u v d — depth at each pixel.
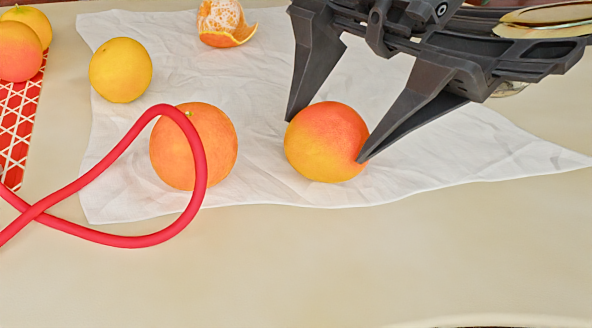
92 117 0.367
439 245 0.262
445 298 0.233
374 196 0.295
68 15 0.557
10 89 0.406
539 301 0.235
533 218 0.281
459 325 0.226
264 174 0.312
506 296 0.235
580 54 0.207
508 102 0.393
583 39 0.202
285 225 0.276
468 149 0.335
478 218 0.280
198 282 0.242
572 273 0.250
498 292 0.237
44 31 0.435
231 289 0.239
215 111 0.269
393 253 0.258
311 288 0.239
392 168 0.318
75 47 0.480
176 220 0.254
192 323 0.223
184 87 0.409
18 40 0.378
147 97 0.396
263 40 0.494
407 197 0.296
